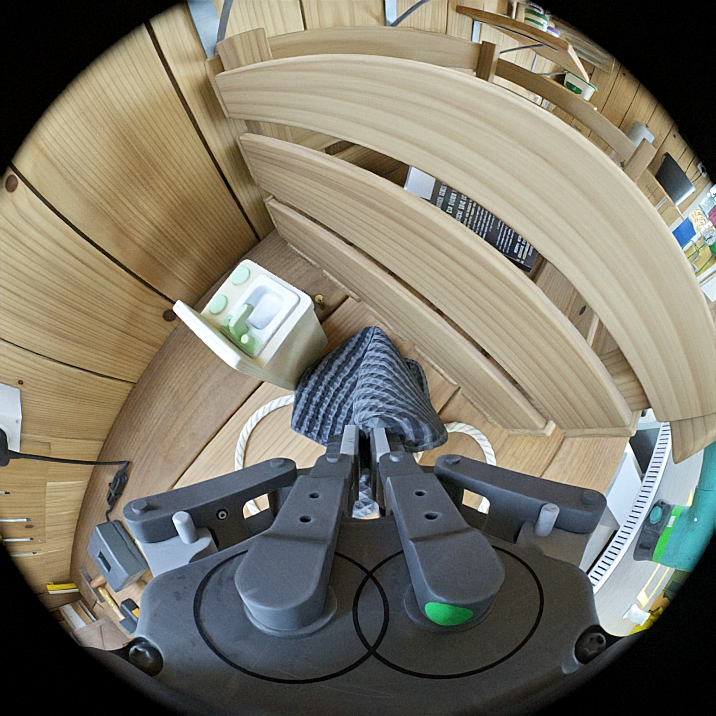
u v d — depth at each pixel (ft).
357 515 0.411
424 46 0.377
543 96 0.494
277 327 0.585
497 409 0.667
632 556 0.451
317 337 0.777
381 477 0.246
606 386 0.253
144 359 0.914
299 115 0.283
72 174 0.175
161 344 0.965
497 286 0.336
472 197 0.244
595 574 0.571
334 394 0.799
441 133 0.190
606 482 0.672
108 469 0.812
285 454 0.818
